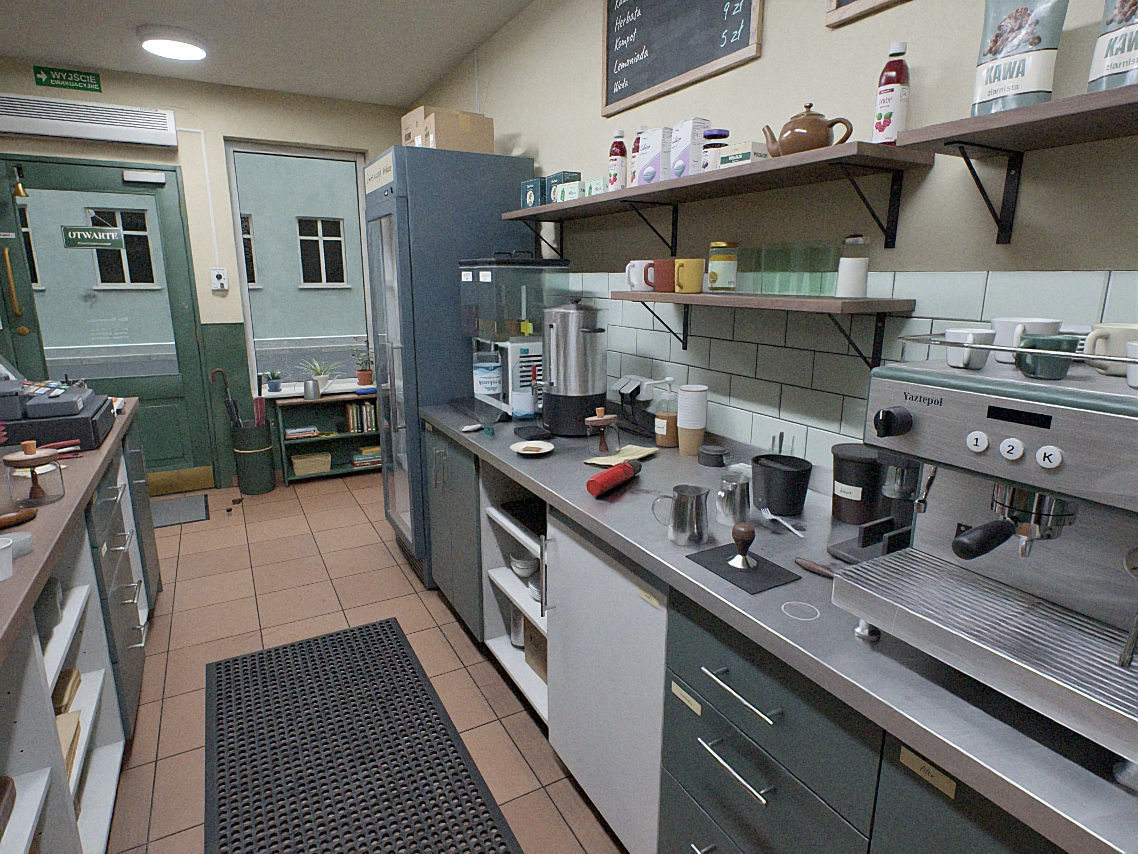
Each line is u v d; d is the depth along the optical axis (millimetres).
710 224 1930
